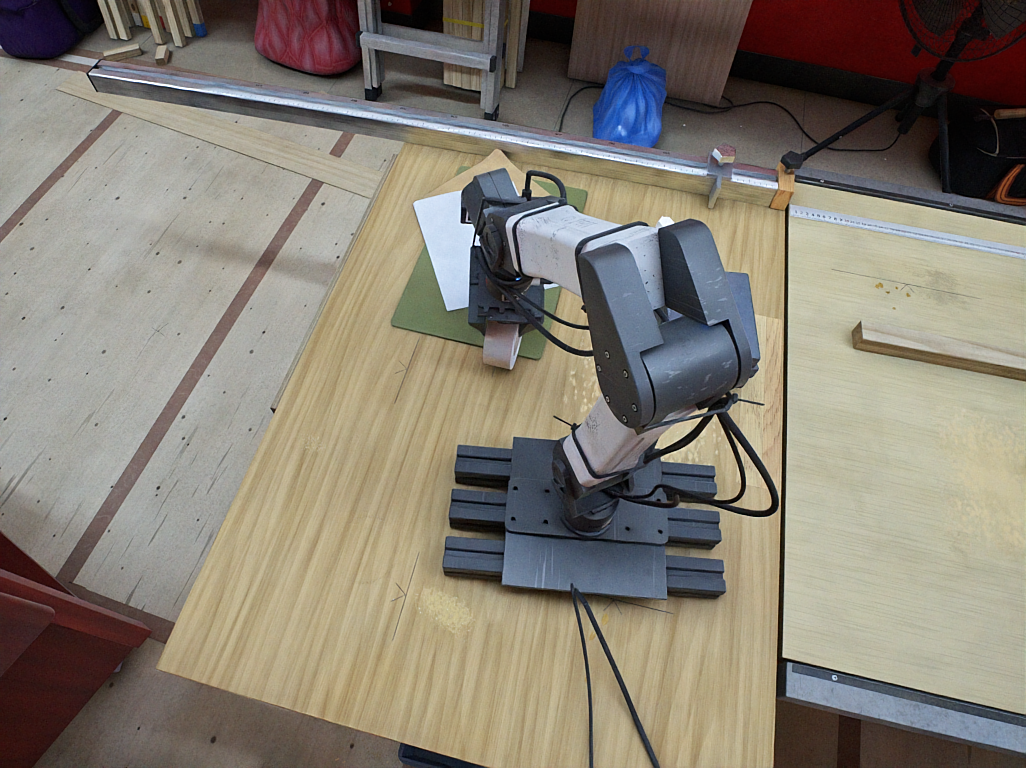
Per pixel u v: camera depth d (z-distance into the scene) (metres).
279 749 1.310
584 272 0.421
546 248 0.531
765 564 0.797
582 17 2.286
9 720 1.059
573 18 2.493
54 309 1.883
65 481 1.605
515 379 0.932
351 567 0.791
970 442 0.885
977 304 1.012
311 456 0.867
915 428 0.896
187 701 1.353
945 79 1.908
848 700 0.714
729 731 0.701
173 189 2.143
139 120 2.328
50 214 2.082
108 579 1.482
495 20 2.013
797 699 0.716
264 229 2.051
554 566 0.747
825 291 1.021
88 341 1.825
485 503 0.795
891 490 0.848
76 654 1.136
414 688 0.722
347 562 0.794
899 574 0.791
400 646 0.744
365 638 0.749
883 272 1.043
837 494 0.845
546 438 0.884
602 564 0.749
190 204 2.107
